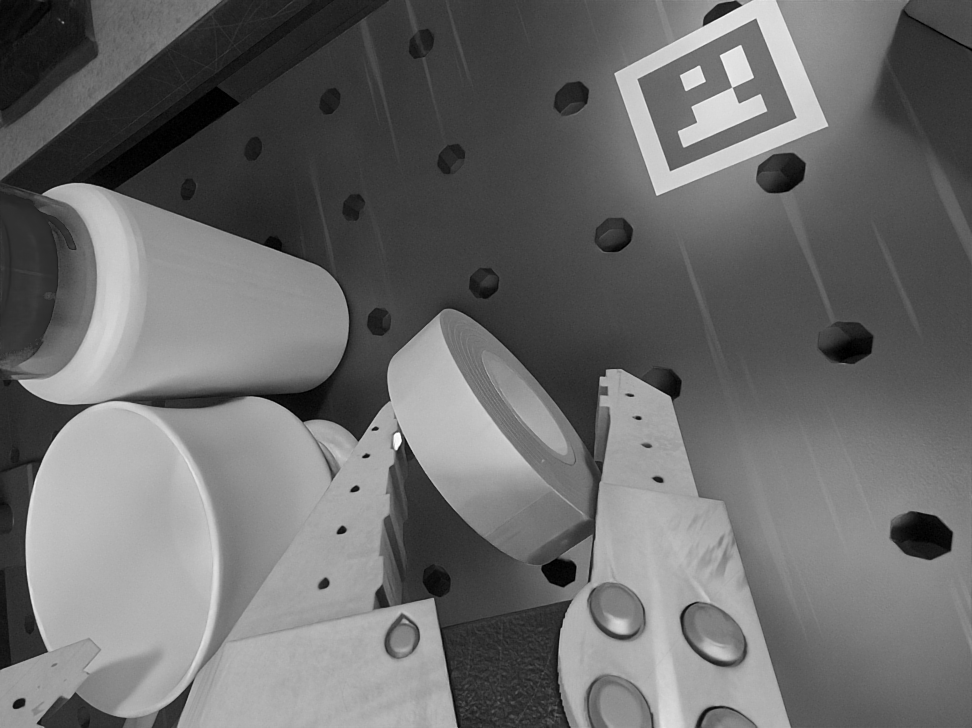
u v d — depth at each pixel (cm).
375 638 5.0
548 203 15.1
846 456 11.7
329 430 17.3
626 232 15.2
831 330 12.9
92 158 40.6
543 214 15.2
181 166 22.8
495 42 16.2
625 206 14.2
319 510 7.8
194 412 12.1
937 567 11.0
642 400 9.9
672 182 13.6
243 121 21.2
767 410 12.4
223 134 21.7
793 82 12.5
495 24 16.2
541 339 15.1
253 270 13.7
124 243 10.3
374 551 6.8
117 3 34.7
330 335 16.9
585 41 14.9
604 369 14.2
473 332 12.2
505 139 15.9
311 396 18.9
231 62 34.6
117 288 10.1
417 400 9.0
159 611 13.3
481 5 16.5
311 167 19.4
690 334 13.3
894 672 11.2
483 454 8.2
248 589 10.5
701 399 13.1
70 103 36.8
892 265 11.5
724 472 12.8
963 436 10.9
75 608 12.3
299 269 16.2
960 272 11.0
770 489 12.3
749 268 12.7
